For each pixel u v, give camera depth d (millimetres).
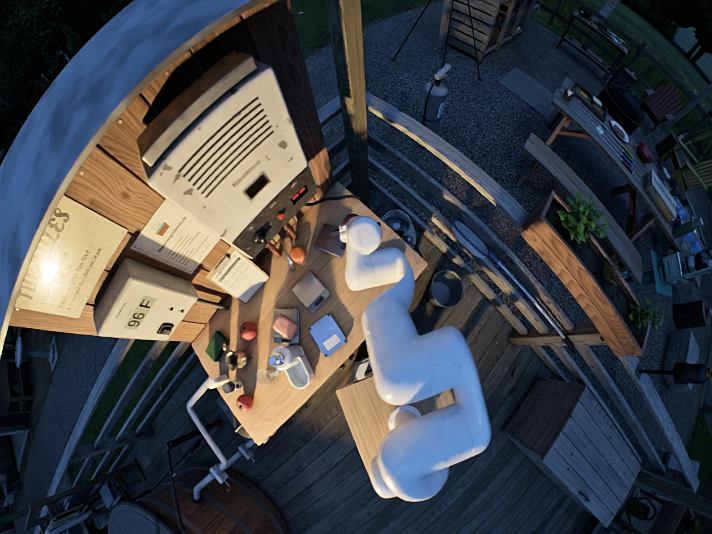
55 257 246
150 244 465
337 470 1409
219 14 164
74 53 7841
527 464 1225
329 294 878
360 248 479
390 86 2334
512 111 2128
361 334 842
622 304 536
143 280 433
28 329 2154
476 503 1200
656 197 874
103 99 142
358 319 857
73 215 252
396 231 1422
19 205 117
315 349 842
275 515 1240
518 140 2004
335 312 871
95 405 750
